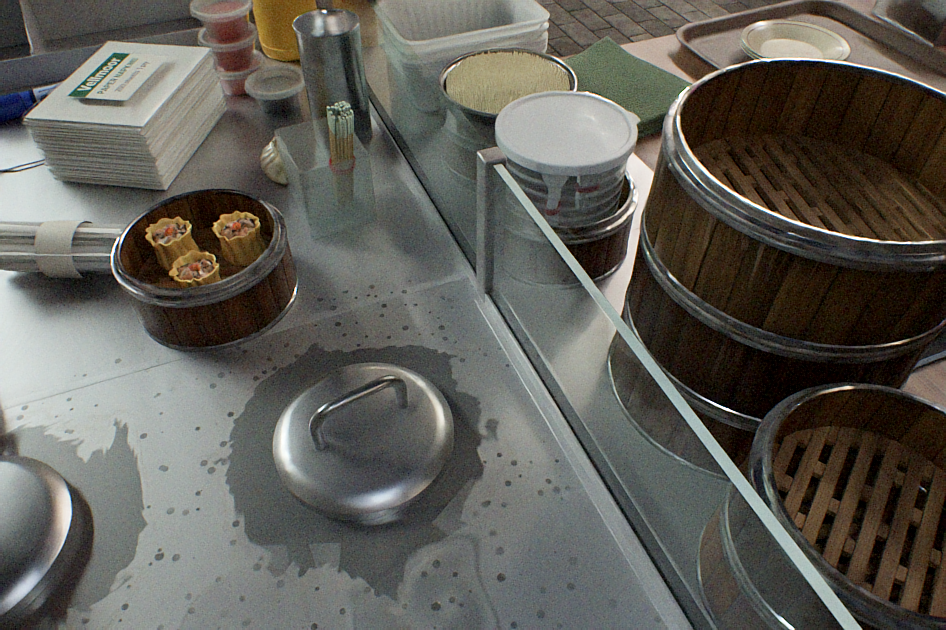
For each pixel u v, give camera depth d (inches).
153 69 27.19
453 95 25.04
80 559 16.61
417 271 23.58
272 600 15.93
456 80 25.97
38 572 15.96
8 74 31.87
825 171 16.88
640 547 16.23
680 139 14.22
